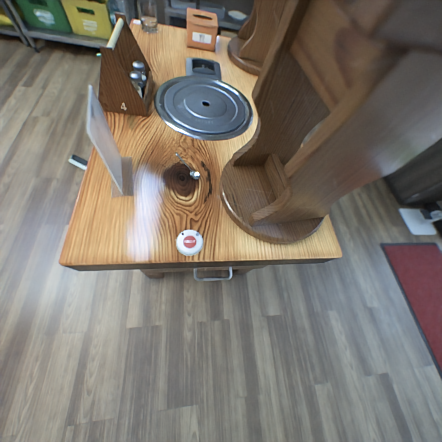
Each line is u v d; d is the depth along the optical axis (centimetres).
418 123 22.9
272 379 95.4
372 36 12.9
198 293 107.3
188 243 43.0
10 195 113.5
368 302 122.5
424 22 12.7
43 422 76.0
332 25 22.2
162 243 43.8
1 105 141.7
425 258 145.9
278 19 71.2
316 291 119.7
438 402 103.7
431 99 19.8
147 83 62.6
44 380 81.4
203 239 46.0
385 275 133.6
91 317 93.9
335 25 21.8
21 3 152.3
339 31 21.5
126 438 78.0
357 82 18.5
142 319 97.2
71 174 126.5
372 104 18.8
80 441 75.5
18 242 103.1
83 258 39.6
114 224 43.9
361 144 24.5
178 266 47.5
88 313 94.5
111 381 84.9
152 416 82.2
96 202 45.5
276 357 100.0
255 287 114.3
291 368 98.9
